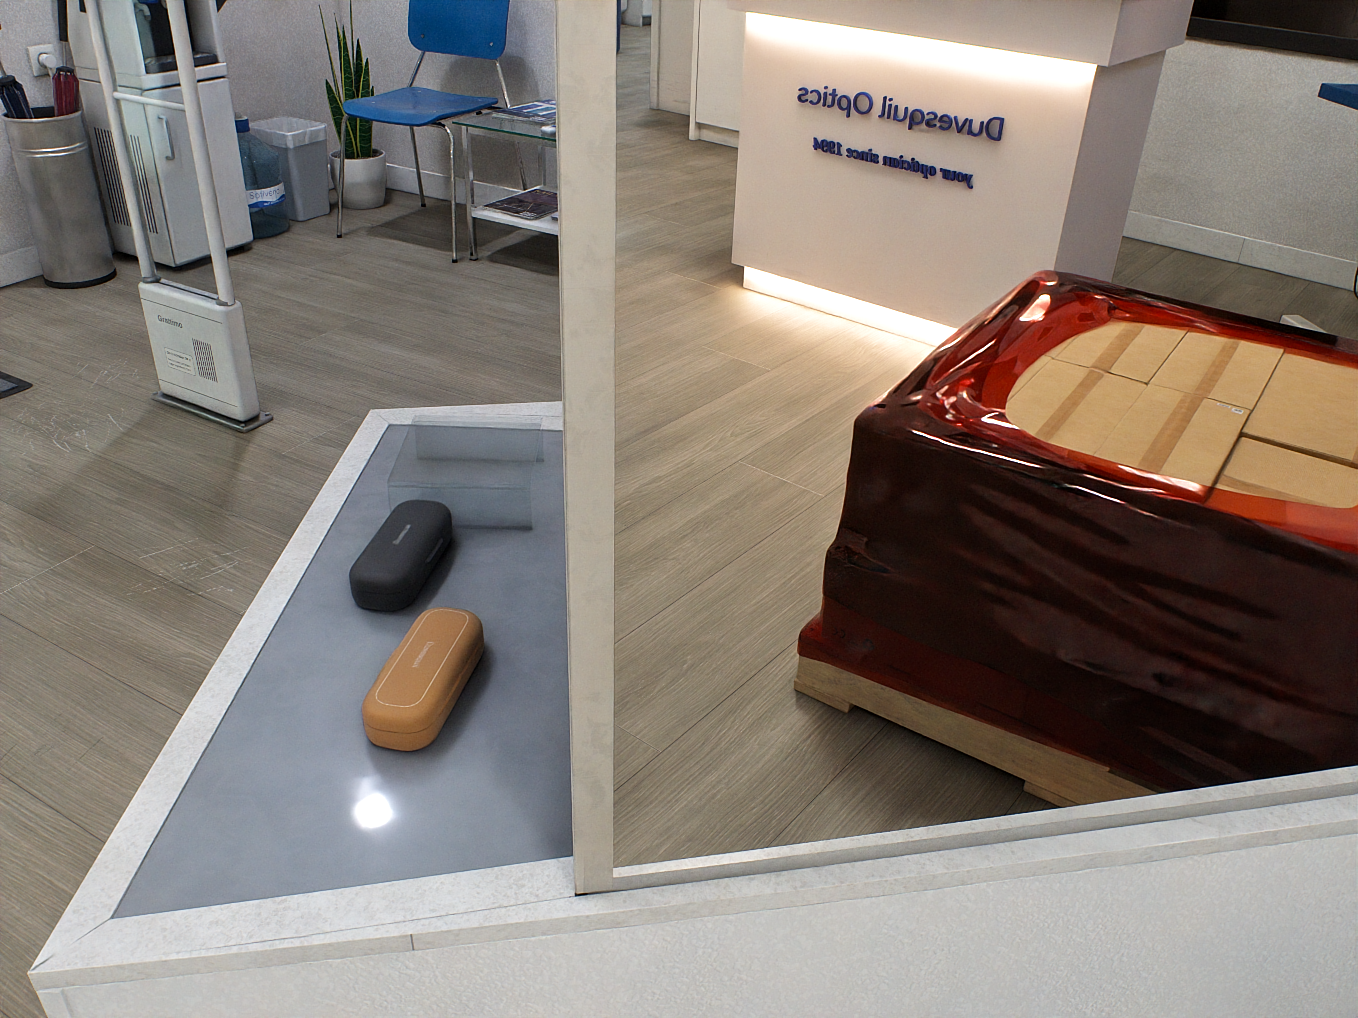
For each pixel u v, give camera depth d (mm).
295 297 3336
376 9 4069
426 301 3343
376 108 3582
